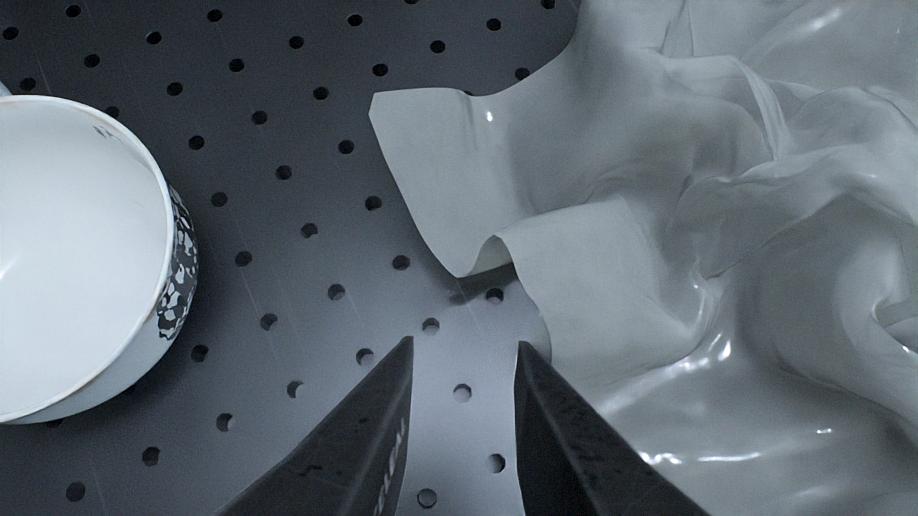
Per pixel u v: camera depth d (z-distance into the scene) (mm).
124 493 211
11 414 165
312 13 266
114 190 225
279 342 226
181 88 259
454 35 264
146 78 255
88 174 222
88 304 221
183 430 217
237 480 213
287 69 258
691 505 73
